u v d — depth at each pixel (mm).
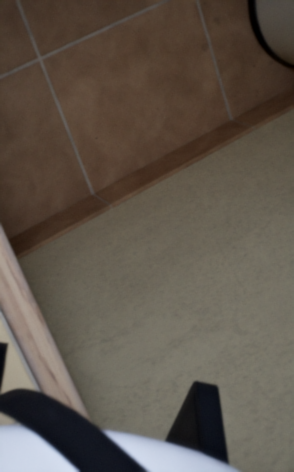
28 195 1429
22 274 458
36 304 468
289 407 855
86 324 1123
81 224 1407
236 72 1569
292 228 1173
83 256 1303
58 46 1377
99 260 1274
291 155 1386
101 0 1391
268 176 1344
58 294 1221
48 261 1327
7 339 463
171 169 1472
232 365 945
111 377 999
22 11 1331
